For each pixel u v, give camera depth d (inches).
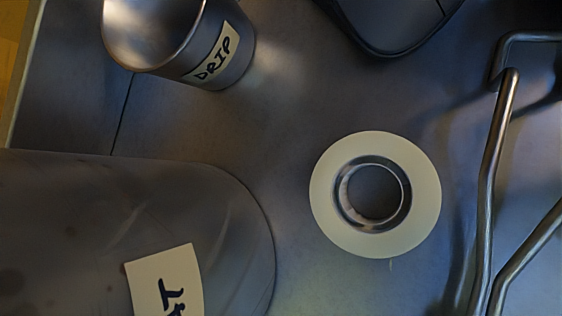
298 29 6.04
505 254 4.48
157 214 3.68
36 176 2.91
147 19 6.15
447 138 4.86
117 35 5.58
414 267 4.98
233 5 5.43
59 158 3.55
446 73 4.91
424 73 5.05
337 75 5.66
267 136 6.22
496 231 4.54
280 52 6.18
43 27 5.83
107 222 3.05
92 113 7.29
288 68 6.09
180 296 3.40
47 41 5.97
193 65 5.17
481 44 4.73
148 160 5.06
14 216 2.42
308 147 5.84
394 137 4.49
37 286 2.25
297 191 5.89
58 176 3.10
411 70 5.13
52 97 6.40
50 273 2.36
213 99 6.83
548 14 4.40
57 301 2.32
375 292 5.22
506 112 3.68
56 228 2.60
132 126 7.87
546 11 4.41
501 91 3.74
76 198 2.99
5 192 2.54
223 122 6.69
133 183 3.84
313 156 5.79
